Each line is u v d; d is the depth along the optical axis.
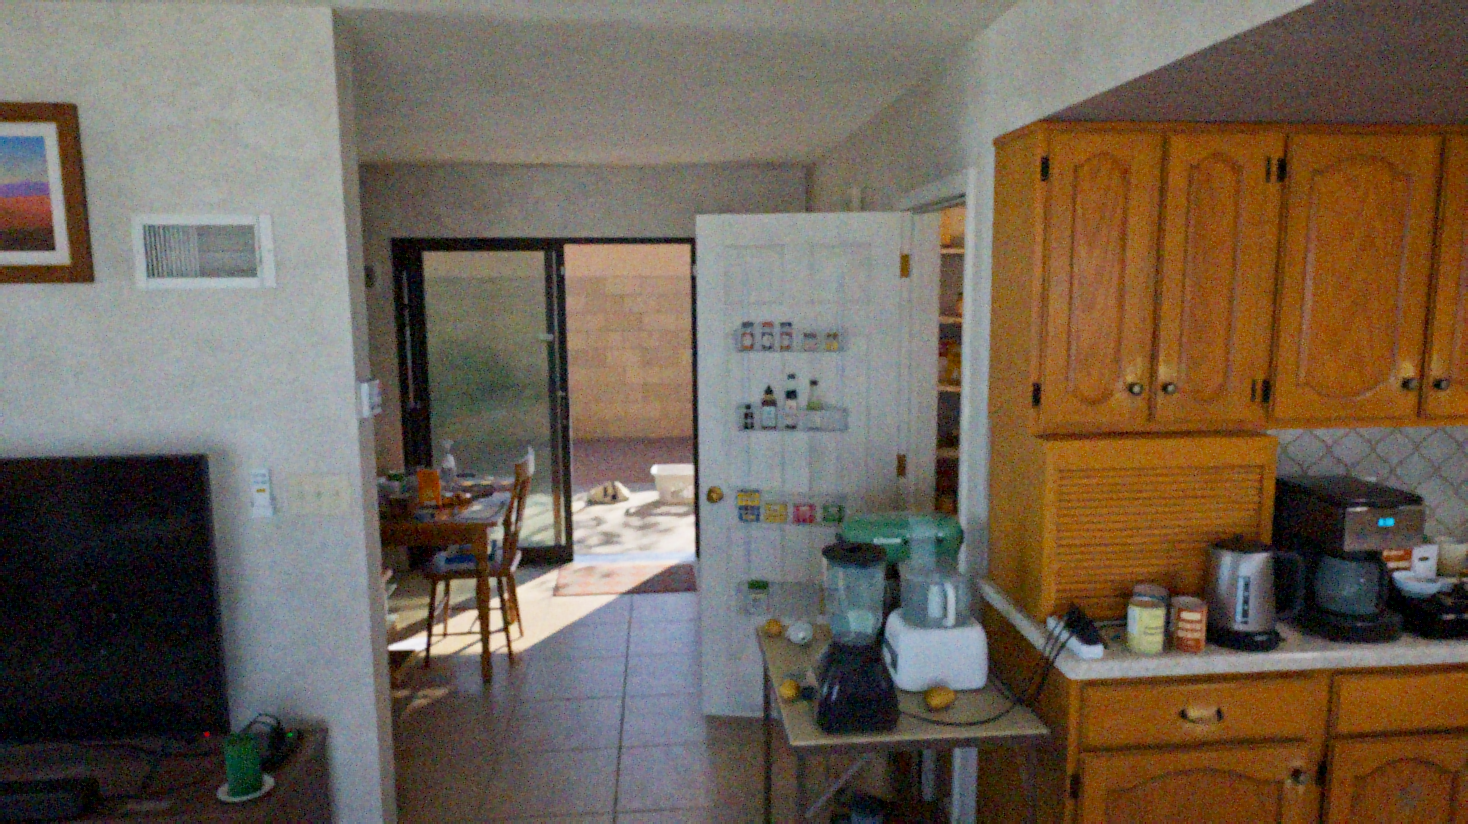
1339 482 2.359
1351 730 2.236
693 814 3.210
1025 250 2.400
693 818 3.187
